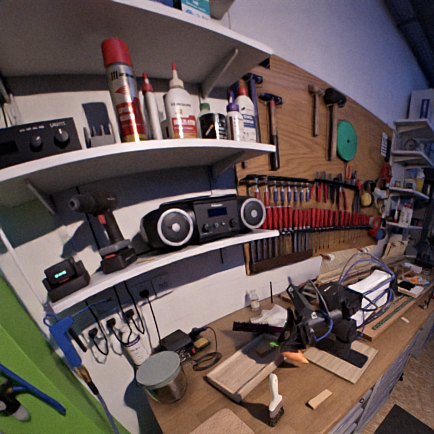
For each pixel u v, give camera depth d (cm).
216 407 60.6
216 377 68.9
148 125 27.2
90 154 20.7
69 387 51.2
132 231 51.7
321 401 60.1
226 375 69.5
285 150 65.2
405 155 102.9
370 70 53.8
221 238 58.4
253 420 57.3
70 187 30.2
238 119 34.9
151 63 19.9
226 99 40.2
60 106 17.5
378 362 73.0
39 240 32.6
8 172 12.9
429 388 178.6
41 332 44.4
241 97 33.4
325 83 49.9
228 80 32.7
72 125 16.0
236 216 53.5
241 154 43.2
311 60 40.8
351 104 63.5
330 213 101.6
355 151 83.0
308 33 31.7
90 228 41.7
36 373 36.9
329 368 69.7
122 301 62.0
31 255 32.8
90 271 48.6
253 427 55.8
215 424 56.1
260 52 22.9
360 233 136.0
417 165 118.4
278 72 39.3
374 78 58.3
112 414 79.5
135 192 44.8
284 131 58.7
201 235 50.2
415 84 72.7
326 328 88.9
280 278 112.5
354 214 115.1
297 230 92.9
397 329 89.0
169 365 56.1
